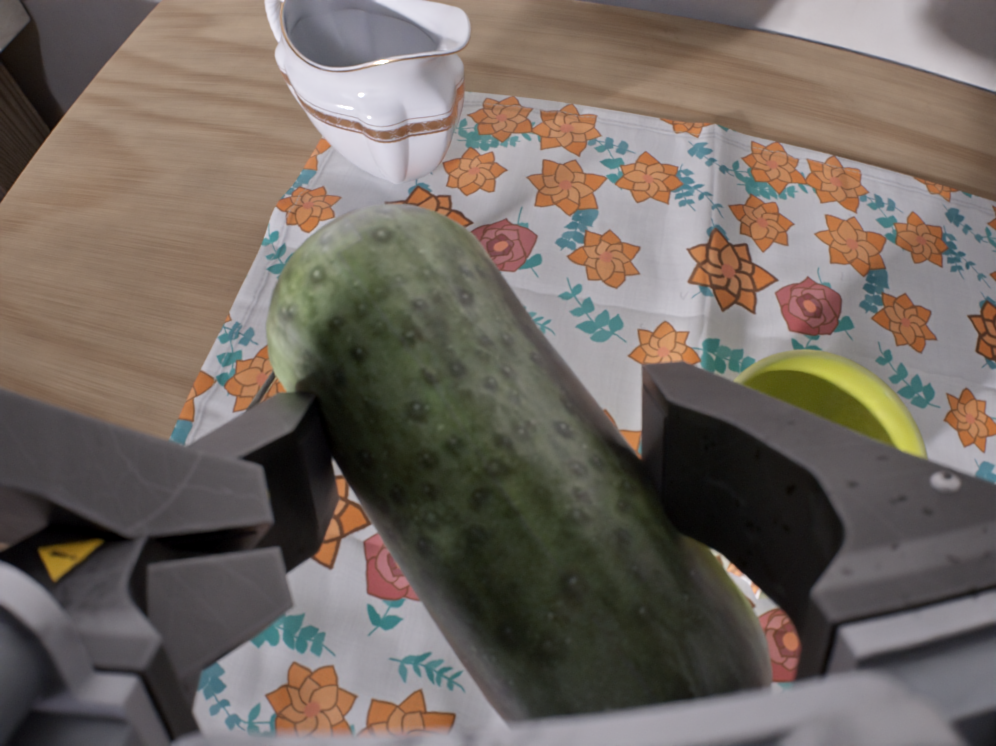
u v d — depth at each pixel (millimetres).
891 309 244
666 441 111
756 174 278
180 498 81
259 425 110
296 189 282
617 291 252
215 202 284
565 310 248
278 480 105
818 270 253
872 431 201
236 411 233
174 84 329
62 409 77
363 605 200
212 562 79
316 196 278
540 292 253
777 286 250
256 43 341
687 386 113
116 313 258
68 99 526
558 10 341
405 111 222
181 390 239
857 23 311
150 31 358
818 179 277
